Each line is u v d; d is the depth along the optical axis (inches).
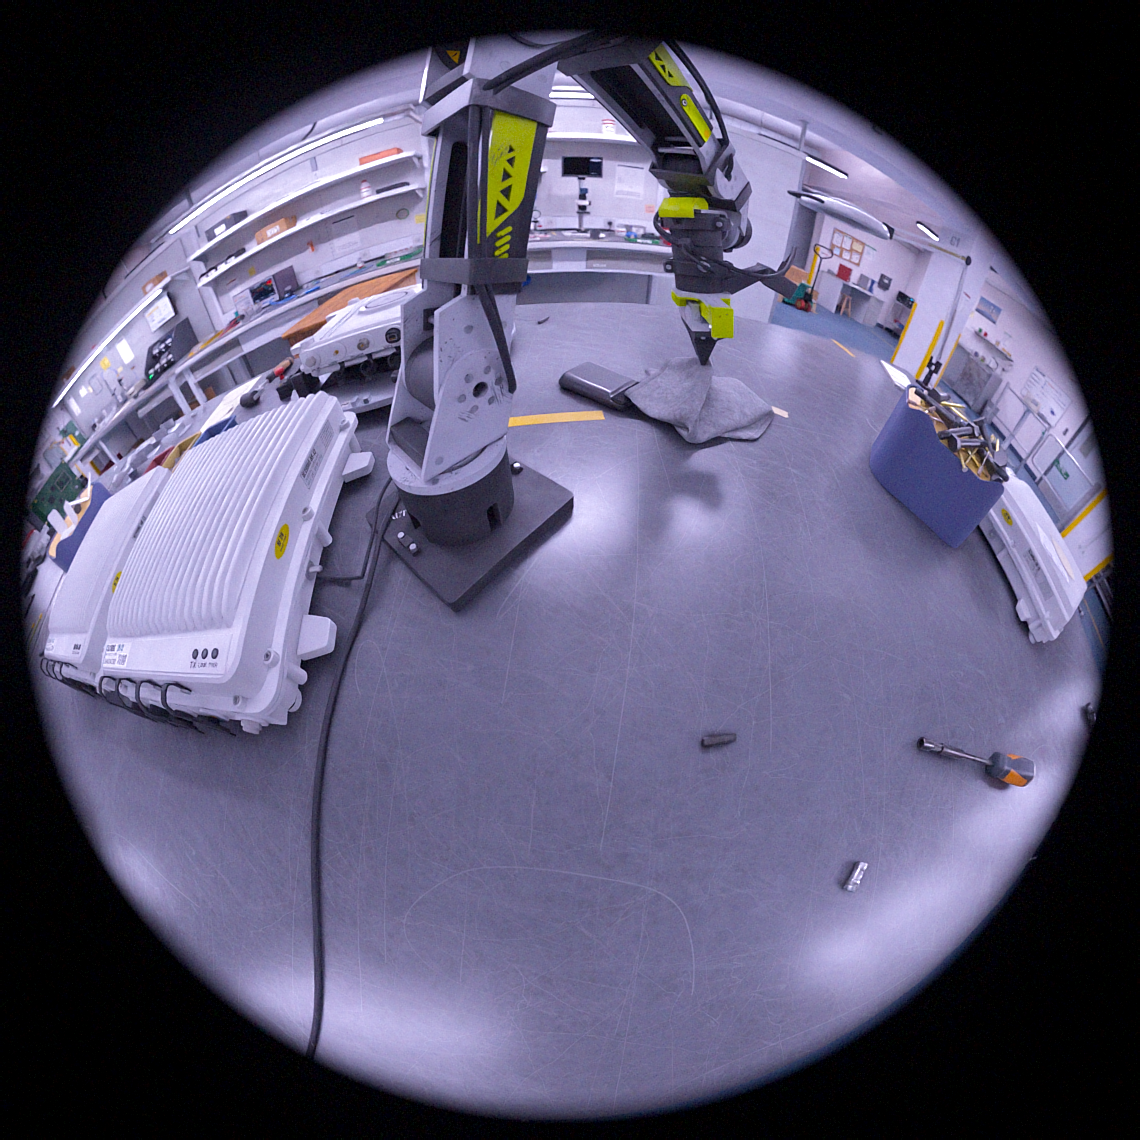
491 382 8.54
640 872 7.19
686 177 7.09
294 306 54.23
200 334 62.84
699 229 9.18
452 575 11.13
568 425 15.96
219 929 4.06
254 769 7.90
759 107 30.15
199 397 62.90
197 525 8.56
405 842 7.46
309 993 3.75
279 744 8.51
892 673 9.58
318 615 11.00
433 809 8.05
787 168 45.21
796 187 50.37
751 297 90.62
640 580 11.73
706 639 10.65
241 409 20.88
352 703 9.49
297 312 56.99
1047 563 7.98
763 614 11.04
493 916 6.47
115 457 60.14
